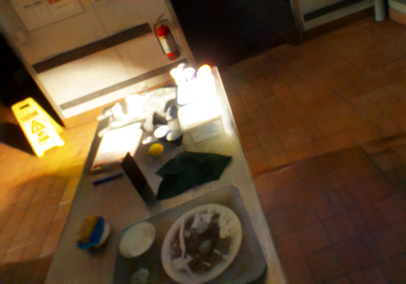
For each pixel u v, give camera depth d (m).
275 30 4.563
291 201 2.128
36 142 3.600
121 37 3.631
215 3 6.686
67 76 3.750
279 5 5.381
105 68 3.778
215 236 1.027
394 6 3.671
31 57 3.598
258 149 2.640
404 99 2.602
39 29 3.486
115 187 1.393
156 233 1.118
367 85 2.897
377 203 1.932
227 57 4.303
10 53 6.272
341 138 2.459
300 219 2.000
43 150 3.627
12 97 5.660
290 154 2.483
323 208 2.014
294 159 2.427
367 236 1.789
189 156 1.393
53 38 3.547
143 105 1.943
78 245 1.133
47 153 3.646
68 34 3.553
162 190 1.287
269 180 2.334
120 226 1.199
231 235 1.005
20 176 3.419
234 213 1.062
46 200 2.939
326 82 3.129
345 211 1.954
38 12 3.399
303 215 2.016
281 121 2.847
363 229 1.828
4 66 6.474
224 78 3.842
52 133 3.653
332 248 1.794
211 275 0.913
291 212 2.060
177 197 1.233
